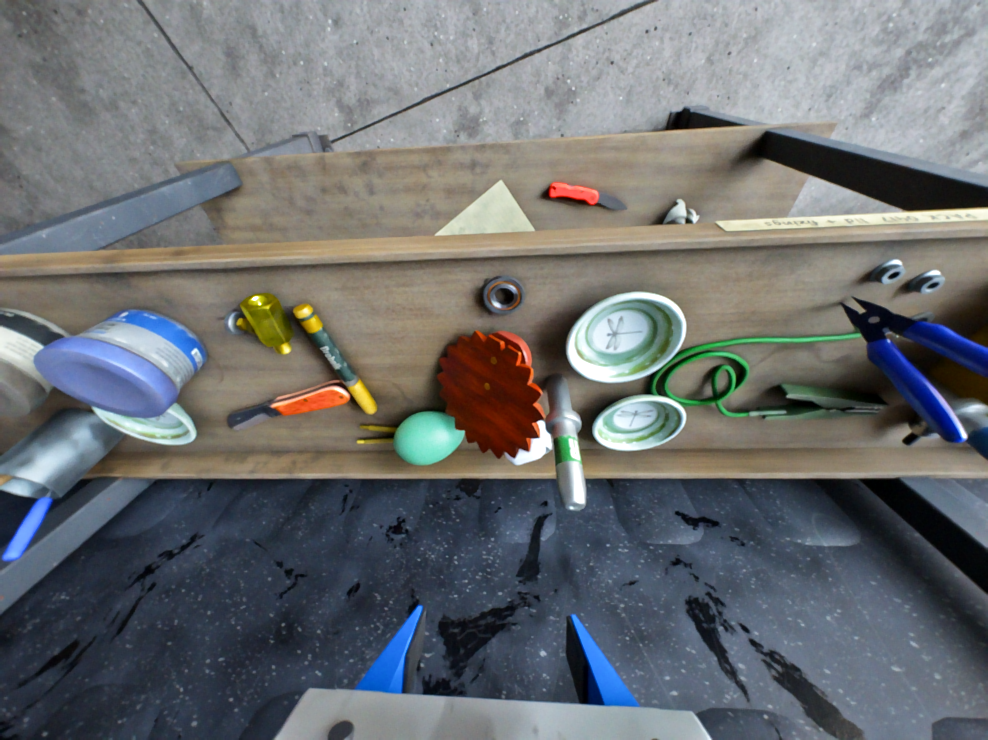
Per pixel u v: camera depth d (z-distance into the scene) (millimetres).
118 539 424
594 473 402
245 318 280
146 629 335
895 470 383
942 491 365
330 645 316
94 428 393
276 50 789
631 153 599
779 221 234
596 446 420
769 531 391
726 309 271
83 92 855
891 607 321
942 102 821
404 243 245
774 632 308
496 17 741
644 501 430
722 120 687
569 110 853
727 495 436
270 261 242
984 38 742
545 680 287
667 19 735
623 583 351
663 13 729
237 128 901
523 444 279
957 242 227
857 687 274
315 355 321
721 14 728
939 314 268
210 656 314
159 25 770
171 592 365
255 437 427
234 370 339
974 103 821
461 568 372
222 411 390
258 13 747
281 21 755
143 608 353
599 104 843
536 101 842
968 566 323
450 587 356
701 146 588
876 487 405
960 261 237
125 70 822
